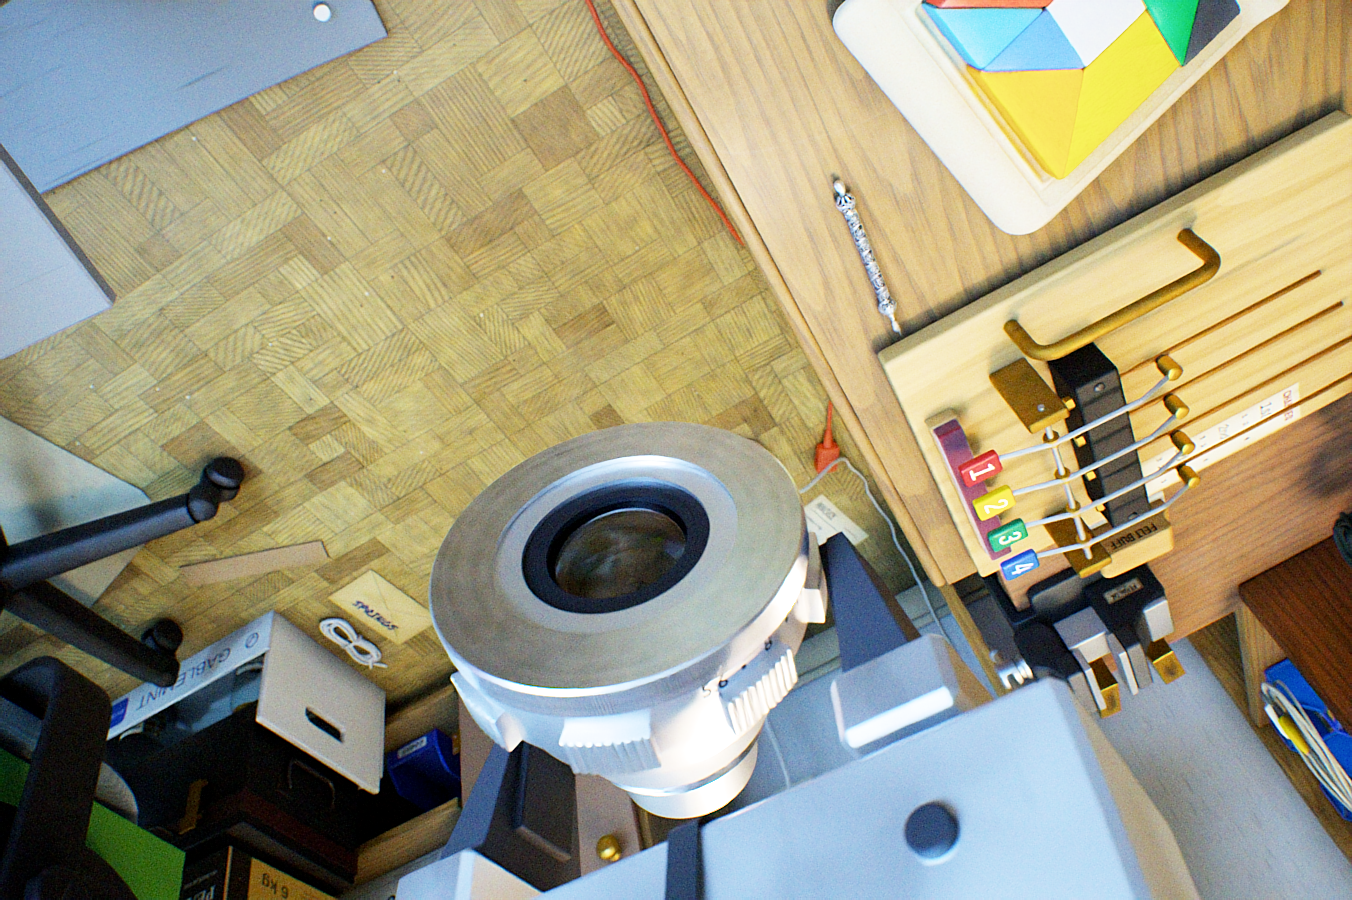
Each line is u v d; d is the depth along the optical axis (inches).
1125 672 29.63
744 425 58.75
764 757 68.55
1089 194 21.68
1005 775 4.25
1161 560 32.03
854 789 4.66
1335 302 24.19
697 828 5.34
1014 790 4.18
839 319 22.44
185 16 38.61
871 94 19.23
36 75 38.67
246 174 43.72
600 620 6.18
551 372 53.62
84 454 50.85
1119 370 24.13
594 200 47.90
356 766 60.06
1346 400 29.03
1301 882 48.49
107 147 41.12
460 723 62.27
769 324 54.53
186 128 41.88
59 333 46.40
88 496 52.38
